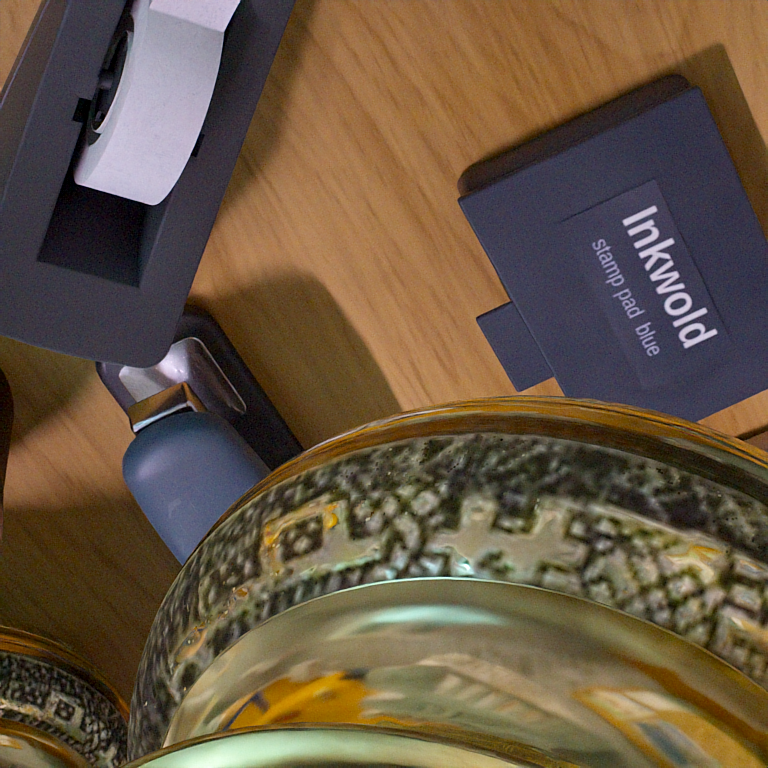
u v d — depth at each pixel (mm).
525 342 563
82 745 553
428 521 213
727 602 205
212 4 454
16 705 542
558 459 215
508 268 547
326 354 573
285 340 568
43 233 472
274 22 472
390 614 212
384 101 530
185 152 456
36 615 608
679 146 535
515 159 538
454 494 214
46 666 553
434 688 205
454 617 209
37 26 475
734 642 203
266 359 570
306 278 557
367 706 207
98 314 480
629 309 562
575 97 541
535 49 530
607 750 199
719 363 580
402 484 218
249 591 223
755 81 549
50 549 594
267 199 540
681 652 204
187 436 511
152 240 483
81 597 607
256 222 544
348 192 544
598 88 540
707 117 532
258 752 187
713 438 222
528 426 220
